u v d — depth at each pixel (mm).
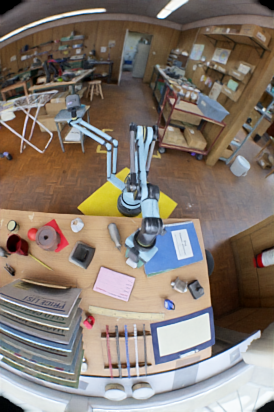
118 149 1939
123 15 1565
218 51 1214
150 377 311
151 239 384
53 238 493
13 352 142
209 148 1914
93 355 346
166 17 1509
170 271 591
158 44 2695
